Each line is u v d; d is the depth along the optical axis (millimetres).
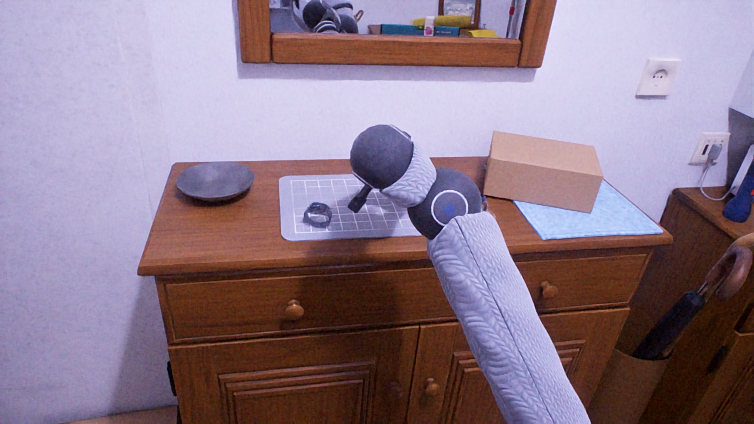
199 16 898
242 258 765
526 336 577
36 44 850
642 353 1208
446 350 962
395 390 958
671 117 1196
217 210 868
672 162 1268
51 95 896
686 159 1271
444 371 992
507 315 573
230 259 761
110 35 864
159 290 773
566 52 1062
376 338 911
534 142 1002
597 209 951
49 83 885
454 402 1038
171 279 766
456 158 1115
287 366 906
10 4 813
